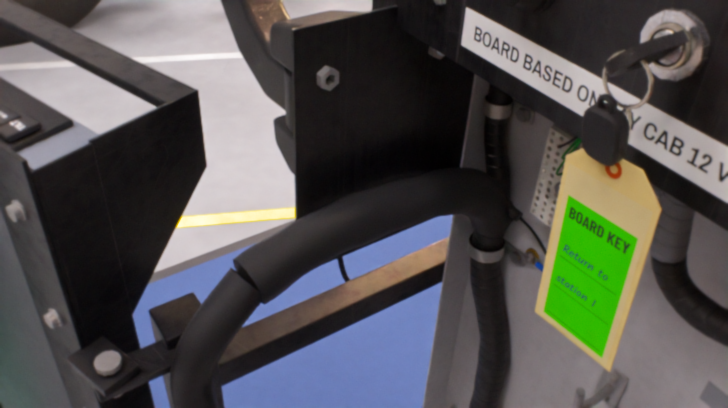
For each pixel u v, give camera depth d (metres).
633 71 0.344
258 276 0.491
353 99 0.515
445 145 0.606
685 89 0.323
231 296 0.490
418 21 0.477
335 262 1.881
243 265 0.493
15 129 0.533
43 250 0.472
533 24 0.390
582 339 0.395
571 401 0.662
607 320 0.373
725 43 0.299
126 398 0.596
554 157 0.543
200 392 0.524
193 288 1.783
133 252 0.534
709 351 0.506
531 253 0.636
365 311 0.677
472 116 0.600
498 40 0.416
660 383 0.557
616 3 0.340
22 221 0.472
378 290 0.675
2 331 0.667
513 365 0.724
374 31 0.491
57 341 0.558
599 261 0.364
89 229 0.485
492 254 0.653
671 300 0.447
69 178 0.454
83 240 0.485
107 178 0.484
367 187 0.577
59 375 0.607
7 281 0.569
